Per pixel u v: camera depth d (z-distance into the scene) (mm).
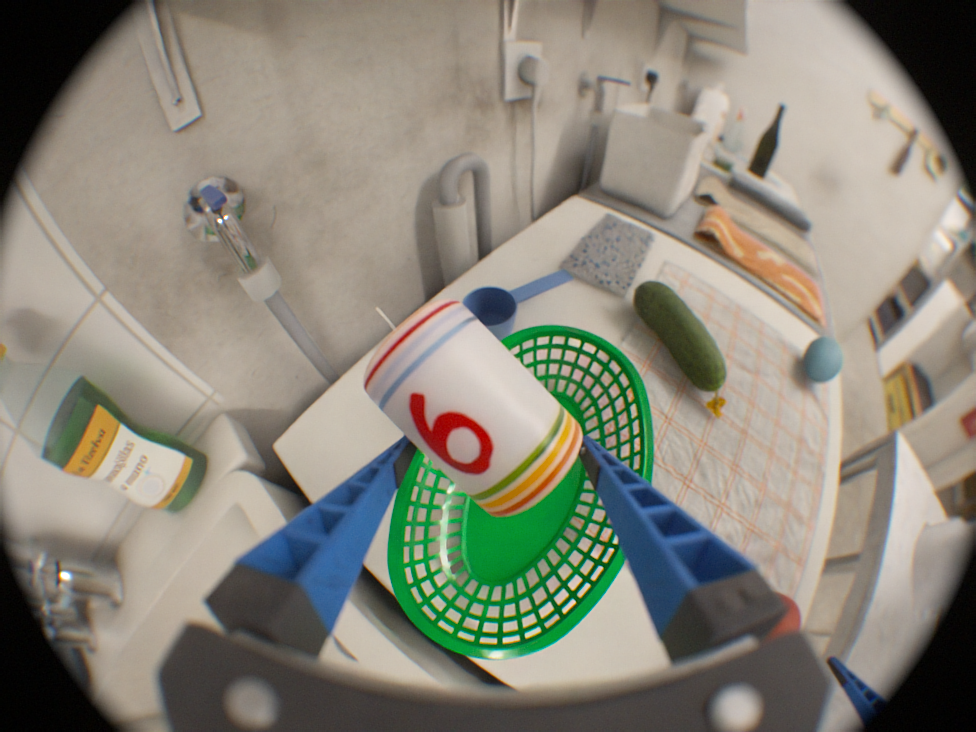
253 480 208
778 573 170
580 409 264
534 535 214
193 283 171
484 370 102
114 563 135
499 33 225
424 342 97
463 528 215
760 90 602
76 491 103
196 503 192
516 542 211
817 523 186
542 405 108
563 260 365
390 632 164
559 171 522
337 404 280
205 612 198
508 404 101
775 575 170
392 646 149
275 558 53
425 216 347
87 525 113
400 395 99
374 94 196
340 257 286
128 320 130
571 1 234
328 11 109
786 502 205
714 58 629
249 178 165
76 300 83
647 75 510
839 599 583
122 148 68
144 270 128
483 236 407
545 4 220
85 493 113
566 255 372
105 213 81
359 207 268
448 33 191
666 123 474
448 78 235
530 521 220
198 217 144
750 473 226
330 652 317
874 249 610
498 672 160
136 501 140
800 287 369
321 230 250
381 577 200
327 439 261
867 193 506
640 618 175
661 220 454
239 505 204
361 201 266
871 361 1276
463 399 98
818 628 549
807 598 148
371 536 77
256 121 139
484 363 103
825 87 369
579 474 238
